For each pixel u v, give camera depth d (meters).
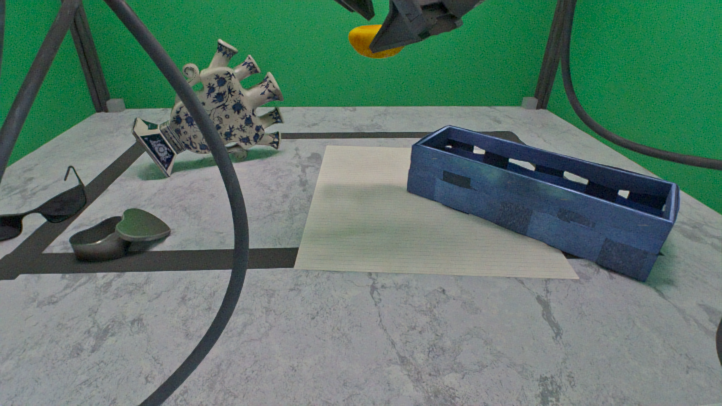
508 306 0.393
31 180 0.610
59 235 0.483
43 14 0.739
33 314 0.369
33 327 0.355
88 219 0.516
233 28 0.873
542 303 0.397
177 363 0.327
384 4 0.873
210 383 0.312
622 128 0.747
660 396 0.307
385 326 0.368
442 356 0.339
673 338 0.359
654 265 0.454
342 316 0.378
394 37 0.430
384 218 0.532
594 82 0.823
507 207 0.502
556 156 0.542
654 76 0.668
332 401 0.301
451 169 0.535
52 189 0.586
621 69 0.745
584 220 0.445
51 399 0.295
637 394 0.309
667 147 0.647
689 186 0.608
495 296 0.405
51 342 0.341
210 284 0.412
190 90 0.163
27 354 0.329
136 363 0.326
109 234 0.484
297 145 0.757
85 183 0.605
